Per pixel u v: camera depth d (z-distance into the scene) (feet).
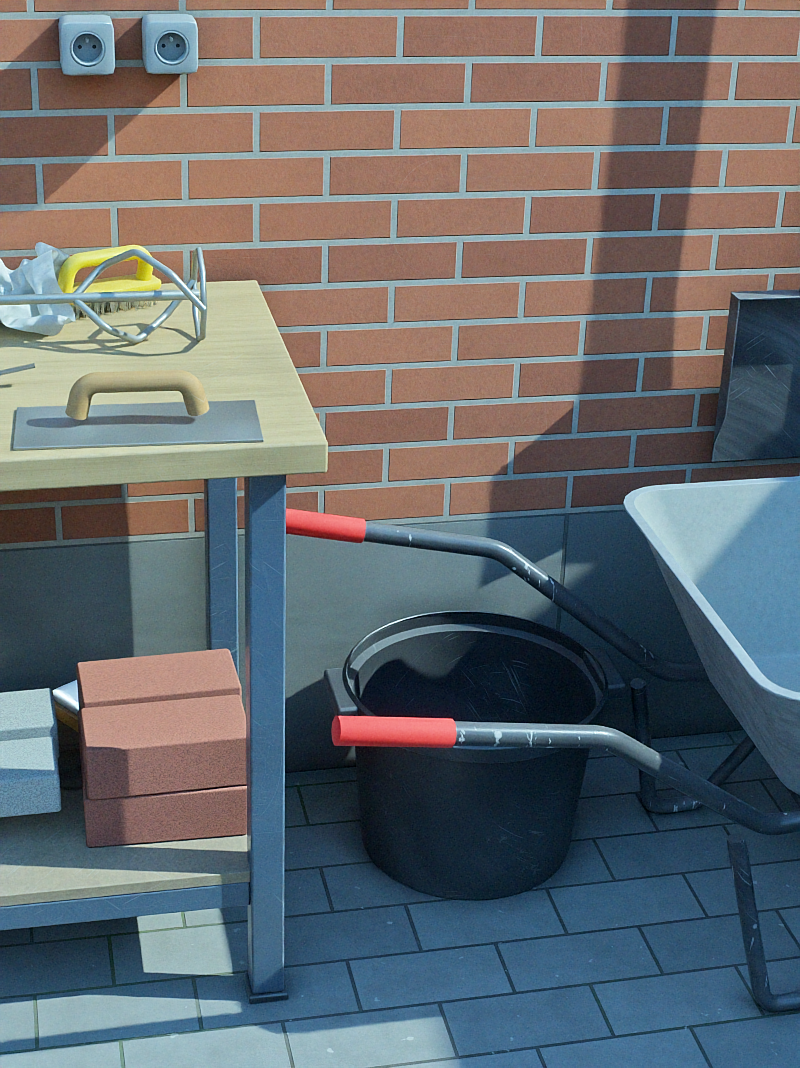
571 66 8.105
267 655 7.092
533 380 8.791
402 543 8.306
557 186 8.356
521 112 8.154
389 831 8.578
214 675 8.047
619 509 9.236
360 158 8.090
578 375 8.832
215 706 7.809
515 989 8.027
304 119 7.953
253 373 7.142
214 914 8.436
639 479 9.180
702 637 8.141
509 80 8.073
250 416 6.701
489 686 9.325
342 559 9.016
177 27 7.482
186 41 7.518
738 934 8.430
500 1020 7.837
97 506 8.592
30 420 6.596
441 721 6.705
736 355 8.790
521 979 8.090
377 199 8.196
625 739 6.988
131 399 6.849
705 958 8.264
